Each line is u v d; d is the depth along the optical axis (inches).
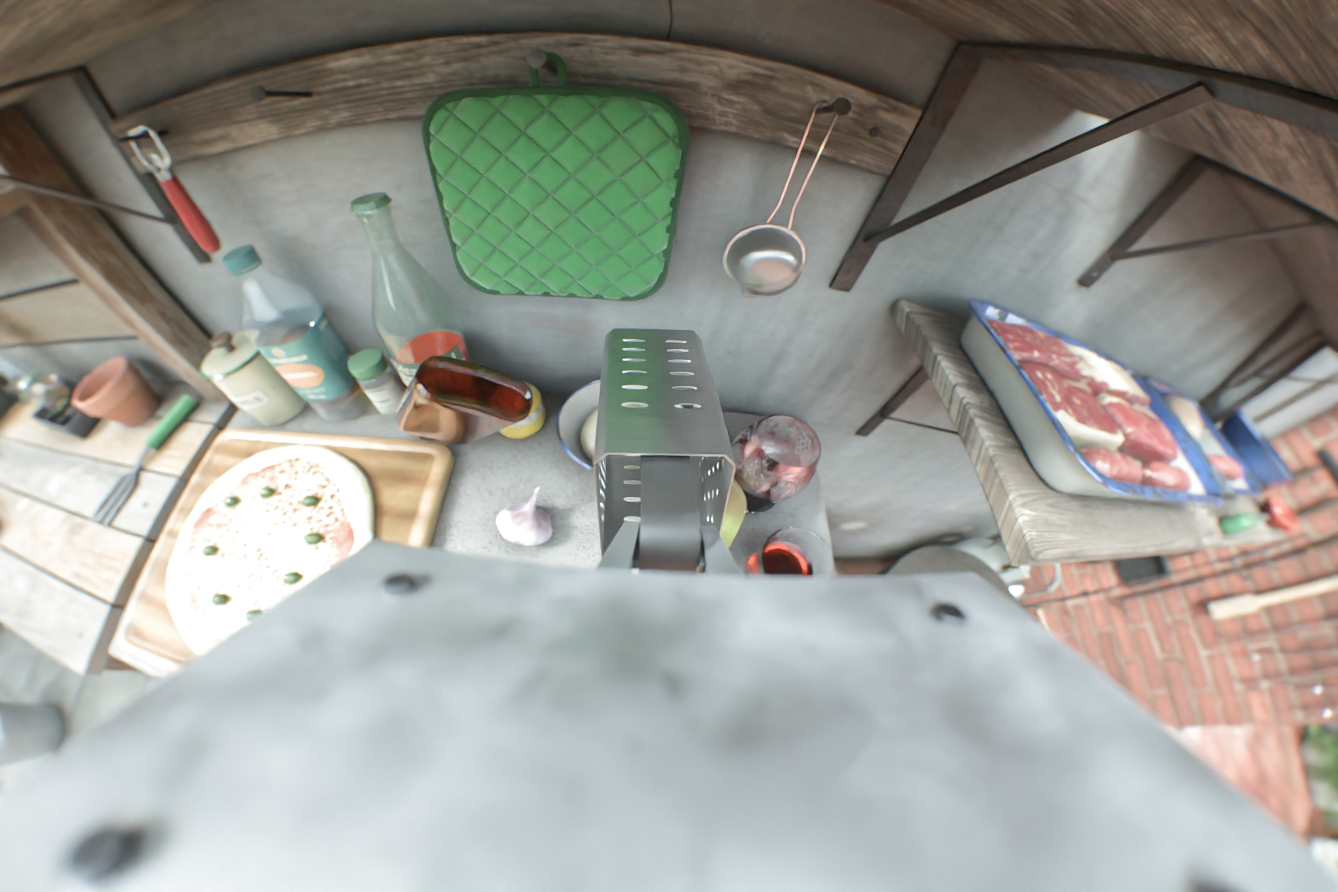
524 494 16.44
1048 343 10.37
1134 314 10.90
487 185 8.72
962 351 11.71
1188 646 21.36
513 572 2.48
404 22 5.35
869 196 9.81
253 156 7.70
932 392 18.40
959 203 7.01
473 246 10.55
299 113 6.51
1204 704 17.35
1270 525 10.19
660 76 6.85
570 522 15.99
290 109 6.33
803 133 7.88
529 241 10.50
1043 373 9.46
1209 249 6.92
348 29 5.16
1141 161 5.74
